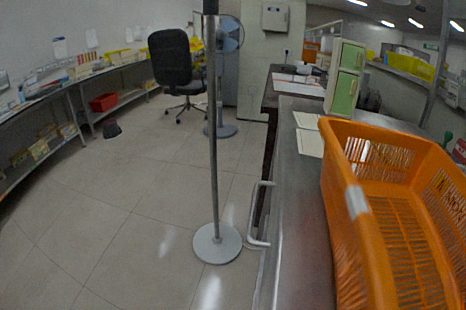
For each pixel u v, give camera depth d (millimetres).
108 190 1324
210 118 581
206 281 832
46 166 1525
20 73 1139
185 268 885
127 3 2430
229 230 1068
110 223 1075
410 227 166
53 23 1316
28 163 1205
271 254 227
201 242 994
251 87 2133
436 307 73
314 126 398
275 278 146
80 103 2207
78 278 720
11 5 627
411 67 582
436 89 369
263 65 1962
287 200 224
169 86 2026
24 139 1390
